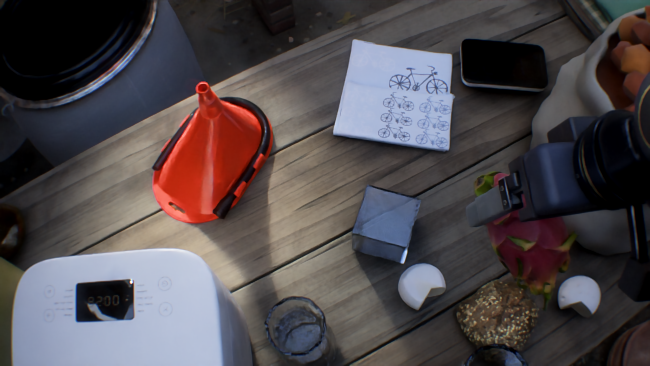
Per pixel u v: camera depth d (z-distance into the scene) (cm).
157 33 118.7
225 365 57.4
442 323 80.1
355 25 102.6
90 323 57.9
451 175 89.9
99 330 57.6
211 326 58.0
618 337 164.0
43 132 115.3
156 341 57.2
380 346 79.6
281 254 85.0
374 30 102.0
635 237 34.7
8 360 70.8
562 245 48.5
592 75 64.8
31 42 110.7
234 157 87.5
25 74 107.0
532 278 50.5
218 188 86.8
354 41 99.4
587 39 101.0
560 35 101.3
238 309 73.3
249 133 89.2
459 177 89.5
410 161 90.9
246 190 89.4
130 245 85.9
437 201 87.9
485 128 93.2
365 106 93.6
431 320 80.4
